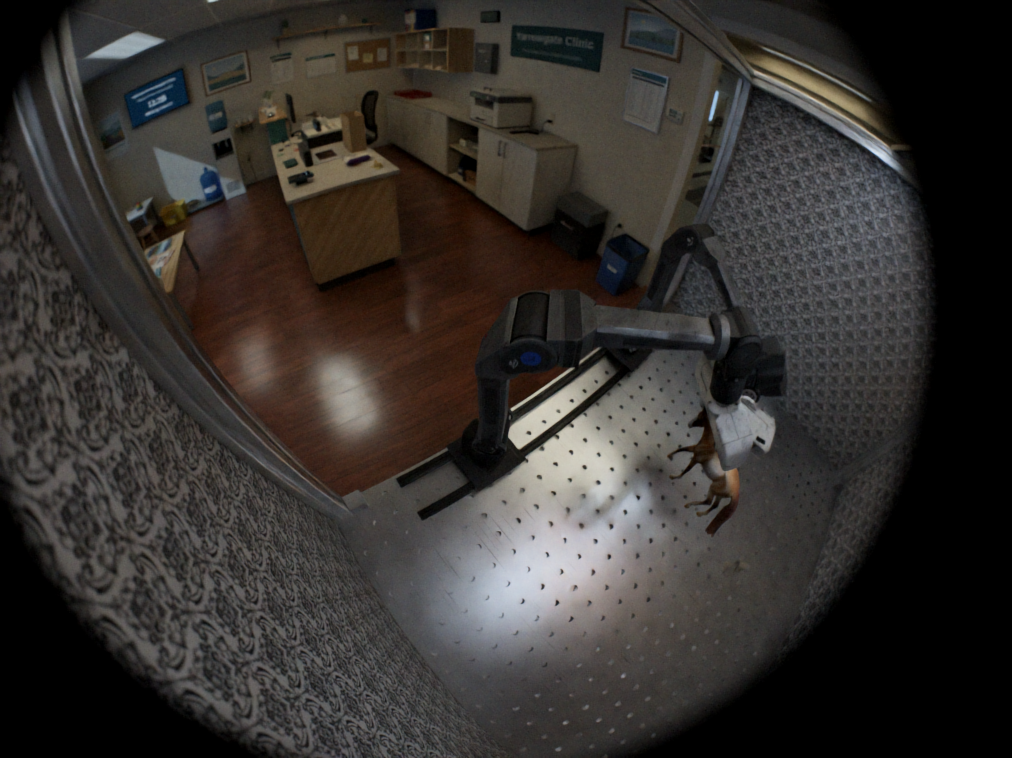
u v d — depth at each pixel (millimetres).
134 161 2752
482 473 642
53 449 57
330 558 373
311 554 316
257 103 3412
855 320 418
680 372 840
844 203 380
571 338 326
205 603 96
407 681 235
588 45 1889
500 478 657
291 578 221
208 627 83
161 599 69
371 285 2453
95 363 112
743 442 306
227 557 152
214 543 149
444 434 1644
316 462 1490
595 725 215
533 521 582
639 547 508
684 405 759
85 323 111
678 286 1002
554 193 2756
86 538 51
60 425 67
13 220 53
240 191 3786
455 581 493
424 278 2514
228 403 245
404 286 2448
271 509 292
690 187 4462
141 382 160
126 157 2635
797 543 377
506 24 2438
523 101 2606
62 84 55
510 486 643
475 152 3253
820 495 444
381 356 1995
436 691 270
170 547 103
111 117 2161
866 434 377
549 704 274
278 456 325
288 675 102
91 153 94
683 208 3761
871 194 295
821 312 524
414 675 269
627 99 1881
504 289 2439
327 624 210
